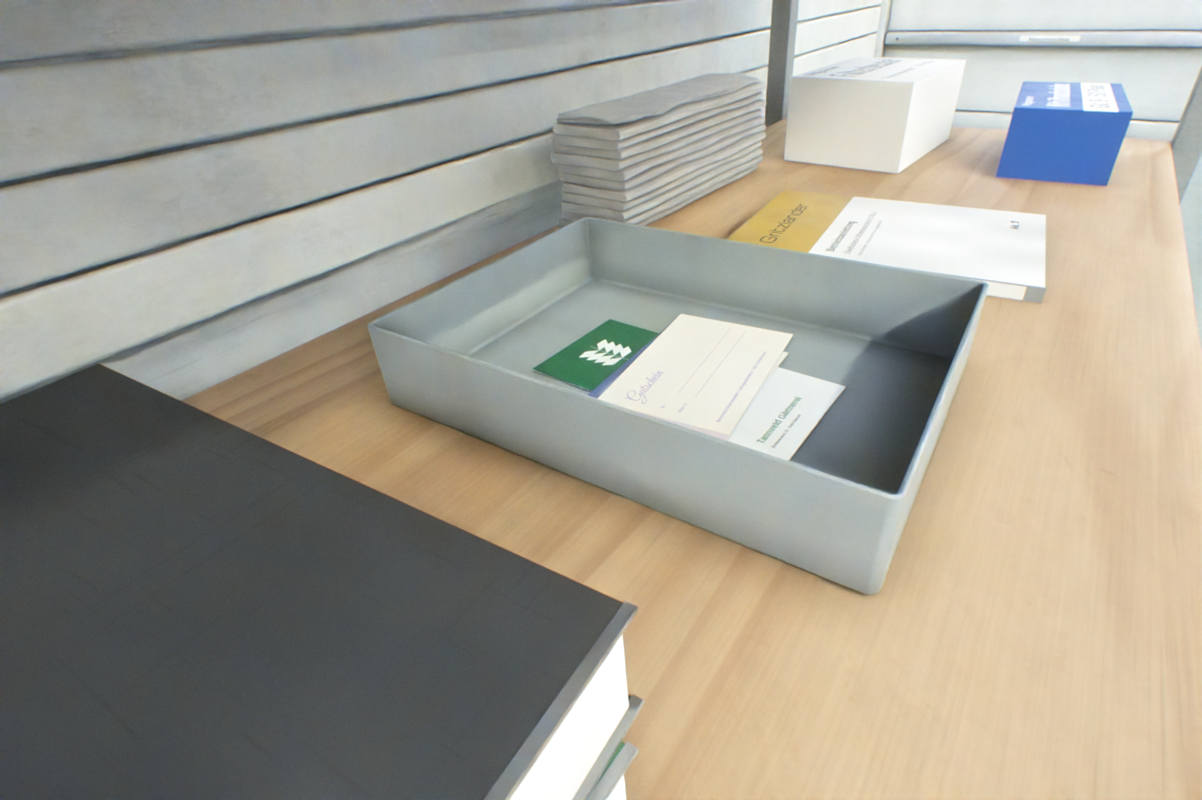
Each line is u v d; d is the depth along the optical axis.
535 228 1.098
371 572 0.199
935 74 0.914
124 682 0.171
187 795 0.146
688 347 0.503
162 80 0.519
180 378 0.689
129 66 0.499
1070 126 0.811
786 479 0.294
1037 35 1.832
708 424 0.416
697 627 0.294
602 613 0.183
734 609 0.301
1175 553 0.318
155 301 0.558
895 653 0.278
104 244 0.517
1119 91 0.893
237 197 0.591
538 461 0.395
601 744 0.196
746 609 0.301
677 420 0.421
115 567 0.206
